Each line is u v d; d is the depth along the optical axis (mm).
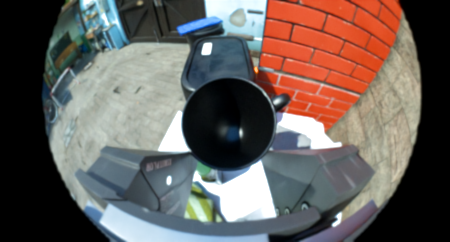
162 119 1392
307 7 313
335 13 282
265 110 129
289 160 60
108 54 2679
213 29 1488
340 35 323
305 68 469
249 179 385
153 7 2012
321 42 372
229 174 398
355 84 420
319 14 309
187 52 2332
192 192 325
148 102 1553
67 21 1920
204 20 1530
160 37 2555
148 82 1811
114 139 1158
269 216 293
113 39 2483
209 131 177
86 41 2680
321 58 413
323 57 407
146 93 1659
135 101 1560
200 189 343
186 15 2079
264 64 520
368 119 380
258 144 137
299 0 306
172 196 53
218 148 172
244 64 305
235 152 171
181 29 1398
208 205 291
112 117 1362
